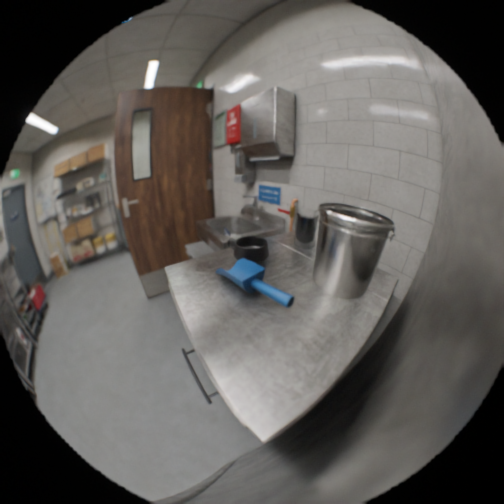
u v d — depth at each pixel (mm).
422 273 257
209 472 282
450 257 101
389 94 237
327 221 319
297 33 265
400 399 56
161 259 1486
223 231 1069
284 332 281
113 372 718
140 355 938
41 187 871
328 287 362
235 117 864
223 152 1183
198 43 553
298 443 159
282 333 279
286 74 490
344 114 416
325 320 301
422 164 277
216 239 752
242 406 161
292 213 762
